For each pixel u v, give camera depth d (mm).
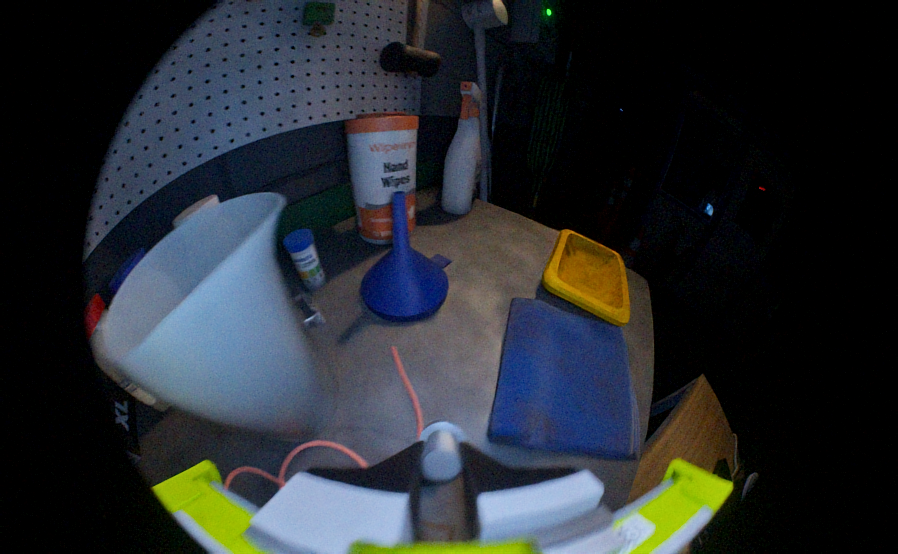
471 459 72
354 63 210
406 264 226
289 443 120
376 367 192
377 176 257
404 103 338
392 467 61
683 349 1163
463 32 304
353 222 390
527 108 770
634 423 141
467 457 74
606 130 4085
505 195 1013
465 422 161
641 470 121
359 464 123
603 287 295
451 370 197
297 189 293
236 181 195
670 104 979
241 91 114
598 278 315
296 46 124
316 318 208
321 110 230
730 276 1052
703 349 1133
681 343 1214
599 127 4164
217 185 170
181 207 130
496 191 948
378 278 231
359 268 293
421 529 87
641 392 171
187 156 101
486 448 143
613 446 127
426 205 462
